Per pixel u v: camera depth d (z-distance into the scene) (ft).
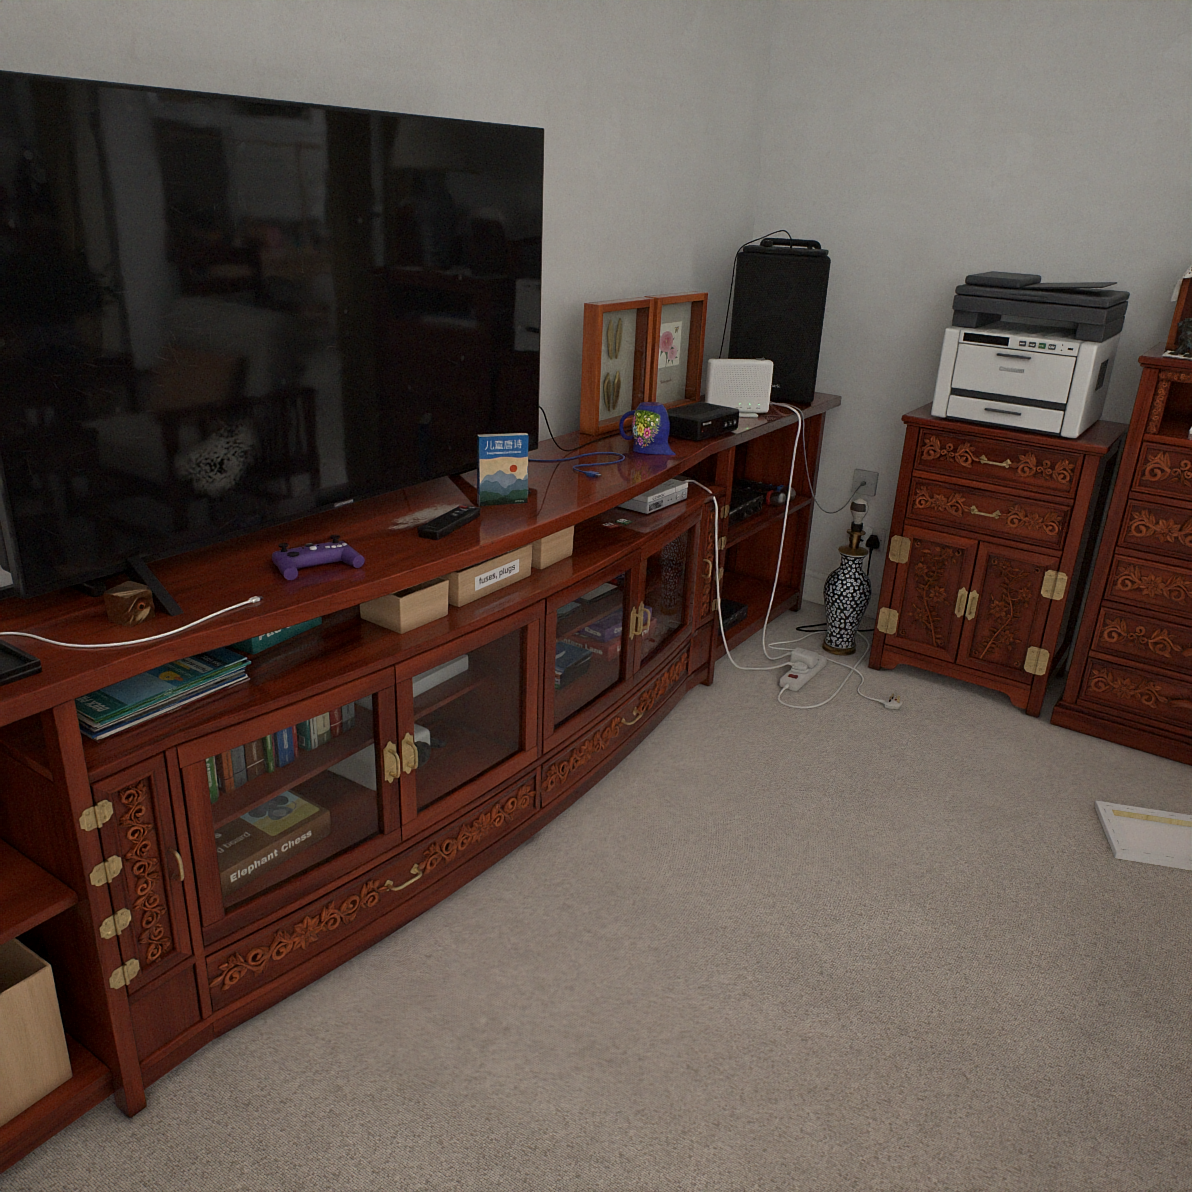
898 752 9.392
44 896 4.918
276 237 5.490
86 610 5.161
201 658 5.577
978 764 9.254
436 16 7.115
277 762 6.134
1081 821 8.475
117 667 4.670
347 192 5.806
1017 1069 6.034
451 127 6.340
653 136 9.651
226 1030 5.906
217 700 5.422
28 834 5.102
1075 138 9.697
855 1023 6.313
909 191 10.687
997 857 7.963
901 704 10.148
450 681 7.271
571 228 8.967
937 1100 5.803
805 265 10.319
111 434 4.993
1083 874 7.809
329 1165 5.261
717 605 10.078
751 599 11.930
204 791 5.302
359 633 6.279
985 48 9.902
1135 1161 5.489
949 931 7.139
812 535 12.507
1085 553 10.249
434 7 7.080
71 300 4.669
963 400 9.614
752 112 11.081
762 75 11.059
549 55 8.173
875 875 7.688
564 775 7.965
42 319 4.584
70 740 4.601
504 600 6.864
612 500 7.476
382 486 6.627
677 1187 5.231
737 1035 6.183
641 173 9.640
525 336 7.458
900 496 10.249
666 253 10.356
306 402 5.939
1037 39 9.635
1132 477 9.001
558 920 7.070
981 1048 6.171
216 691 5.491
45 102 4.365
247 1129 5.437
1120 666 9.525
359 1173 5.227
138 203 4.815
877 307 11.234
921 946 6.984
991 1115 5.724
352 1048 5.967
